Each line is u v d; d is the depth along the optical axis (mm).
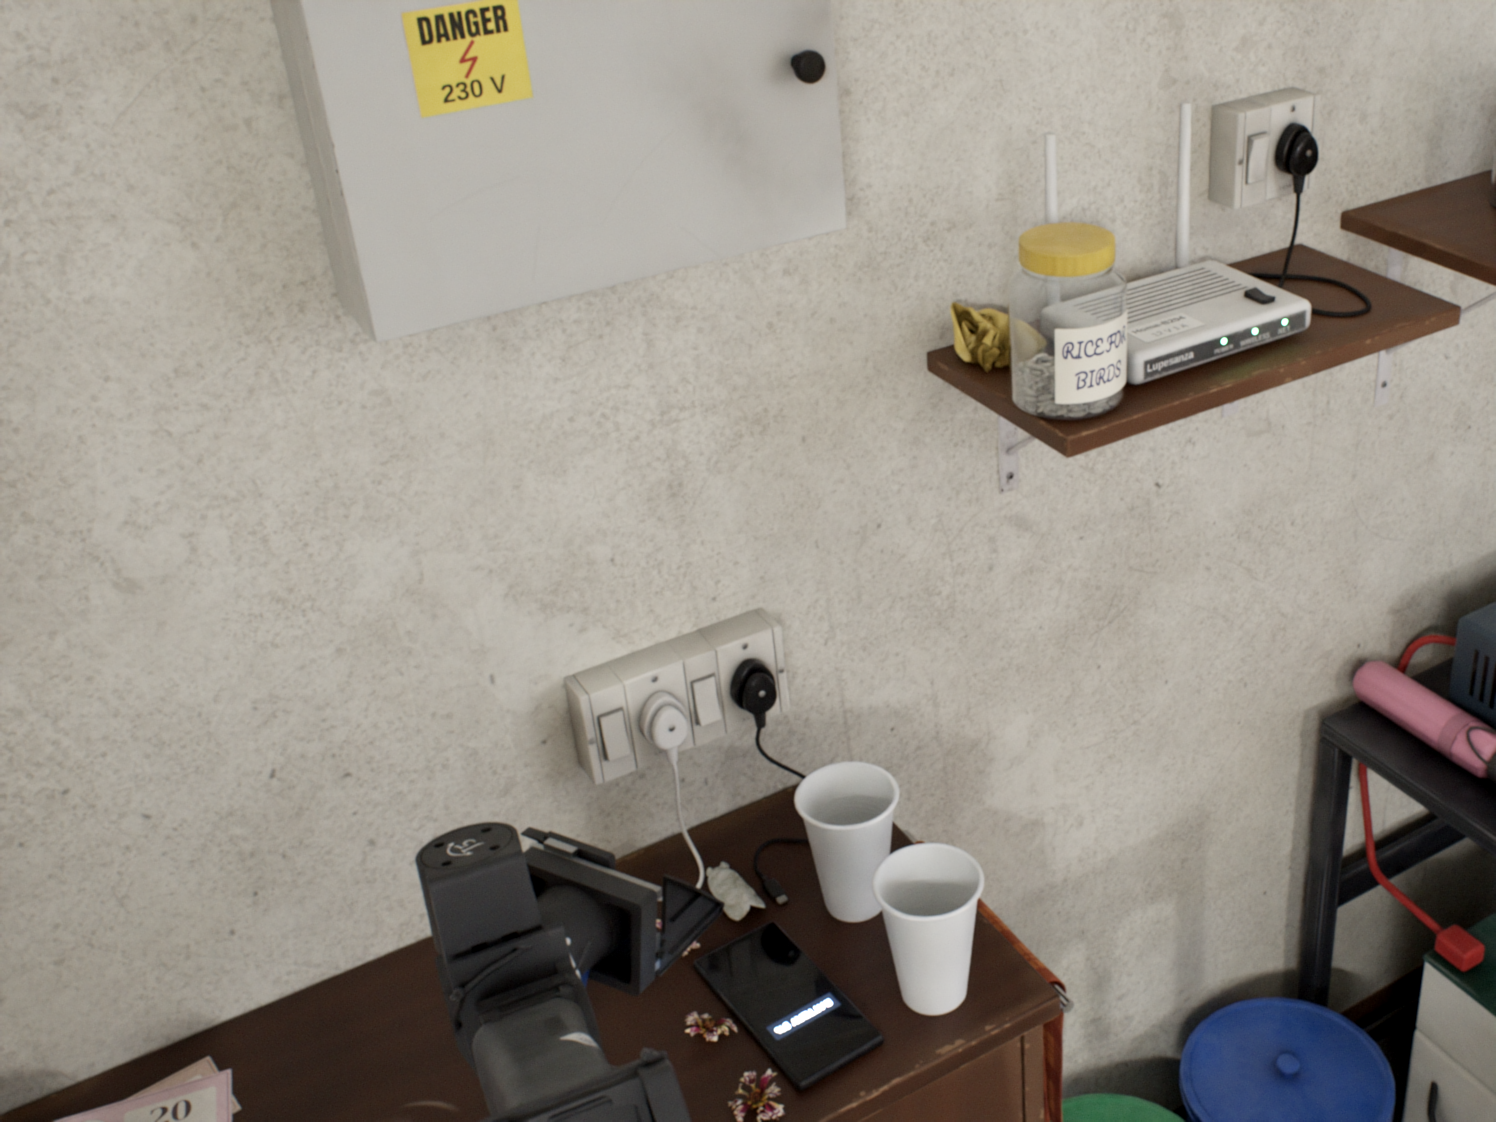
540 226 1058
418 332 1041
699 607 1351
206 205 1024
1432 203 1590
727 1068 1198
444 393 1158
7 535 1037
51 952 1162
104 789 1136
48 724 1097
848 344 1329
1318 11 1464
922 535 1452
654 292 1216
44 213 977
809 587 1406
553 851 1088
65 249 991
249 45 1002
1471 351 1777
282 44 1002
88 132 973
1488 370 1806
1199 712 1765
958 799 1612
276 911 1247
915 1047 1209
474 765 1292
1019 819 1673
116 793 1142
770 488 1343
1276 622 1777
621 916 1068
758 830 1428
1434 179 1636
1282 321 1346
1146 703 1711
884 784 1317
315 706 1198
